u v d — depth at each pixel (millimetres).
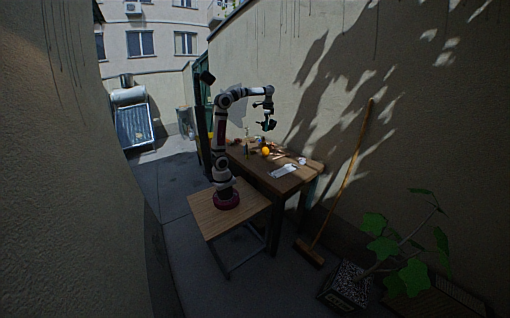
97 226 336
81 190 310
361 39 495
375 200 691
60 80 237
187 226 1329
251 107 1444
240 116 1677
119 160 746
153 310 388
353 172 778
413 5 257
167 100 3951
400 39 364
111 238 392
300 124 1014
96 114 513
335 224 984
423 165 447
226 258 1056
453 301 240
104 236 354
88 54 407
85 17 314
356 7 433
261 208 785
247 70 1303
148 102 3581
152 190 1816
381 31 409
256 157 1023
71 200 249
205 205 792
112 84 2682
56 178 208
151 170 2338
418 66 354
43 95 171
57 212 184
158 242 956
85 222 282
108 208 456
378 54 467
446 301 270
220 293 790
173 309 550
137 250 562
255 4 899
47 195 166
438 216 404
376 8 372
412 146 475
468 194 287
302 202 1236
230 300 751
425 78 349
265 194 1740
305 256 1028
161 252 909
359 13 439
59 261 138
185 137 4206
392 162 573
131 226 619
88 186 357
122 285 313
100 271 252
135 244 573
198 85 563
